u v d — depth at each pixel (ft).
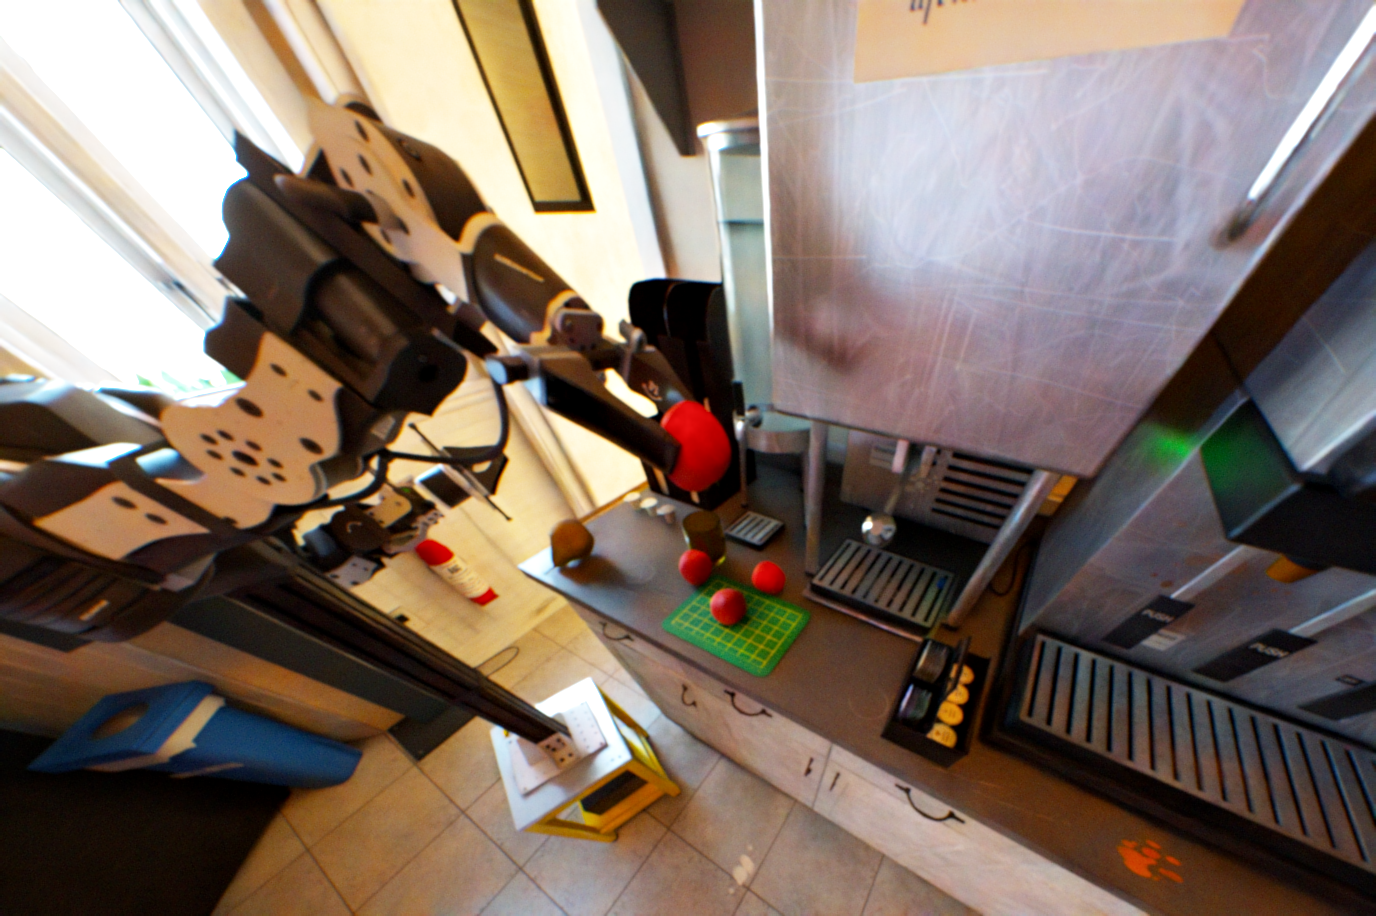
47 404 0.835
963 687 1.443
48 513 0.694
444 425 3.900
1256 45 0.464
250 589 1.233
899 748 1.401
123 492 0.697
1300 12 0.439
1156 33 0.488
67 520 0.699
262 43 2.358
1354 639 0.962
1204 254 0.590
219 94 2.474
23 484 0.659
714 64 1.531
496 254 0.620
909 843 2.557
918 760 1.370
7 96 1.984
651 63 1.508
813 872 3.686
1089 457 0.861
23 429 0.818
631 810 3.656
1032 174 0.618
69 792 2.860
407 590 4.261
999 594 1.918
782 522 2.288
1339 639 0.978
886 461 1.848
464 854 3.811
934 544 2.231
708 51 1.513
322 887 3.635
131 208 2.344
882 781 1.811
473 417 4.079
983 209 0.672
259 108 2.486
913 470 1.288
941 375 0.892
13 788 2.654
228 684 3.452
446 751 4.532
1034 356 0.782
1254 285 0.965
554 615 6.022
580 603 1.988
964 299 0.772
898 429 1.038
